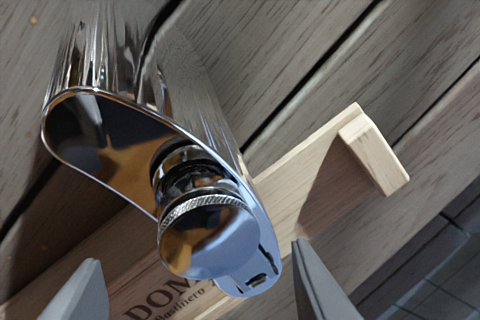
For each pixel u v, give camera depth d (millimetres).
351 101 269
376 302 908
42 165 242
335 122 216
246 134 263
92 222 269
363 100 271
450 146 308
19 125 227
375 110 277
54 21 206
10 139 229
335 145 222
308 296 78
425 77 274
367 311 917
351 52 252
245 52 237
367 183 241
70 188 253
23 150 234
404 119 286
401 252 843
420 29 255
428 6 249
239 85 246
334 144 222
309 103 263
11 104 220
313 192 234
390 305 927
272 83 250
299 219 242
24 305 266
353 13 240
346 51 251
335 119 217
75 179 251
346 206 246
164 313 255
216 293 257
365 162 217
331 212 245
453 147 309
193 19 222
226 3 221
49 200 254
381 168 221
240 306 340
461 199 808
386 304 921
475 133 307
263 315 352
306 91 259
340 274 349
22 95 219
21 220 257
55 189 251
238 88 247
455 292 1806
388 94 273
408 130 297
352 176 235
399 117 285
